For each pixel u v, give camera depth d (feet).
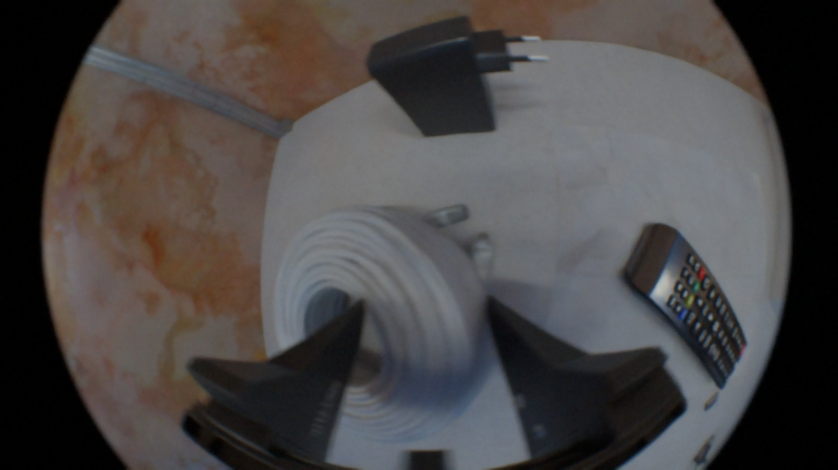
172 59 0.235
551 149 0.401
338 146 0.697
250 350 0.729
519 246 0.415
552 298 0.368
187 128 0.476
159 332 0.338
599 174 0.346
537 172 0.412
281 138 0.941
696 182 0.198
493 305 0.305
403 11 0.388
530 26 0.378
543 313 0.372
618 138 0.322
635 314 0.271
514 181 0.434
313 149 0.768
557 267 0.373
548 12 0.305
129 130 0.208
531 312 0.384
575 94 0.375
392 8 0.376
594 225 0.345
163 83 0.272
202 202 0.596
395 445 0.457
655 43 0.183
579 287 0.345
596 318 0.316
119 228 0.228
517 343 0.226
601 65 0.332
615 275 0.310
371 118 0.646
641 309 0.265
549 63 0.406
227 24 0.258
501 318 0.272
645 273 0.244
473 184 0.474
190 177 0.532
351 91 0.727
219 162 0.656
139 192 0.312
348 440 0.535
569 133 0.382
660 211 0.264
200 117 0.522
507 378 0.242
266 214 0.885
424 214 0.518
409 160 0.557
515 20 0.372
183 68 0.311
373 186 0.598
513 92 0.450
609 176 0.334
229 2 0.185
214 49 0.323
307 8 0.325
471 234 0.463
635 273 0.263
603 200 0.339
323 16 0.369
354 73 0.641
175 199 0.475
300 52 0.492
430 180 0.522
